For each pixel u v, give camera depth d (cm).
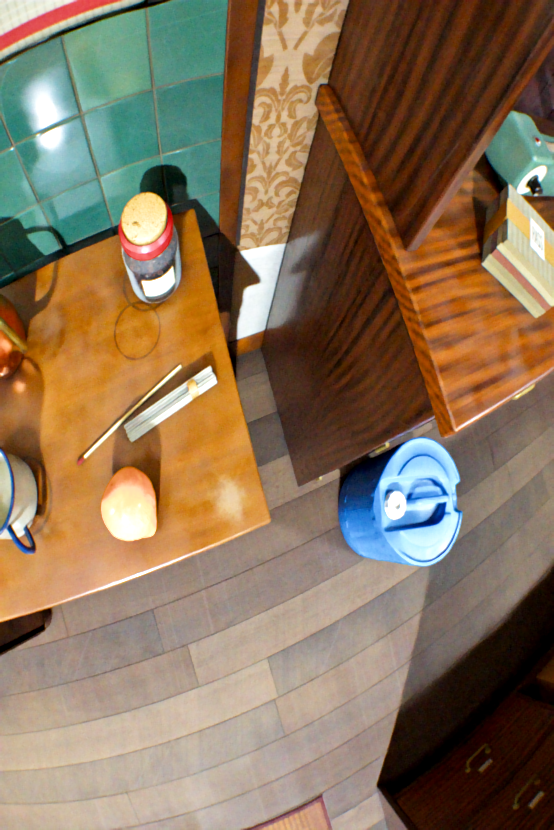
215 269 81.2
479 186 47.9
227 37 36.1
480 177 48.5
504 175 46.7
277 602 116.1
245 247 79.5
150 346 51.1
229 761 101.9
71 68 30.9
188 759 99.9
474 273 43.4
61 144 38.6
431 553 89.0
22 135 34.1
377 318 52.2
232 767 101.5
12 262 50.1
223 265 80.1
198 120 46.2
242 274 89.1
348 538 118.7
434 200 34.3
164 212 42.4
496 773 79.3
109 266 52.6
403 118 34.7
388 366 52.3
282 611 115.7
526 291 41.9
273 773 102.9
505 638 124.6
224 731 104.1
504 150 44.9
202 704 105.1
